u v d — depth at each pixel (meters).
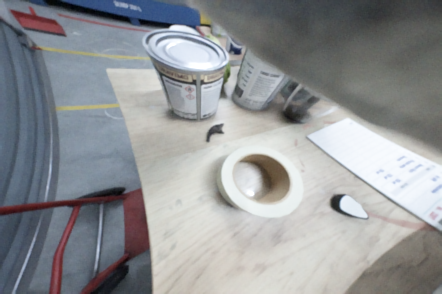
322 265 0.168
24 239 0.726
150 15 2.022
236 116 0.280
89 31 1.782
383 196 0.230
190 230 0.160
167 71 0.156
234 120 0.272
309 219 0.190
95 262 0.665
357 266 0.175
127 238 0.781
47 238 0.766
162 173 0.189
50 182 0.848
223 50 0.185
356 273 0.171
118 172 0.953
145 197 0.171
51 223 0.792
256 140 0.252
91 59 1.542
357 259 0.178
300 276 0.159
